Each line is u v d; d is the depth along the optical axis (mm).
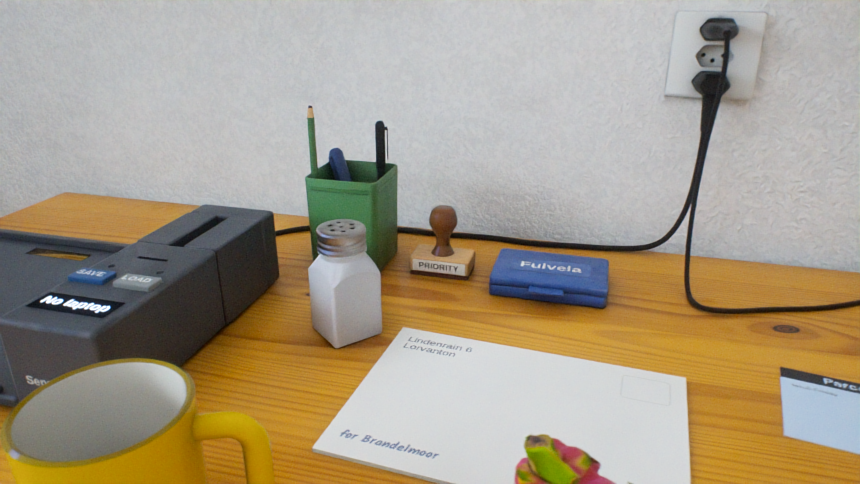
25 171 932
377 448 411
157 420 348
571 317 576
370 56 738
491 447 412
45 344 413
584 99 695
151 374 337
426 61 724
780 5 617
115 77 835
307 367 500
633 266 678
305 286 630
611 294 618
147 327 450
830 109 639
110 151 881
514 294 607
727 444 421
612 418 440
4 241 700
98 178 903
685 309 591
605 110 694
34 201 949
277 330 552
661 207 718
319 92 770
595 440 419
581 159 721
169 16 783
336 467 399
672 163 697
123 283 457
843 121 640
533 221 763
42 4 822
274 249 621
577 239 757
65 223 784
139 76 825
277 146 812
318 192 626
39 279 614
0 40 858
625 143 702
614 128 699
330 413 448
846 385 481
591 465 275
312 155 618
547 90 702
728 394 471
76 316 420
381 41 728
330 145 793
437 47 715
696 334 550
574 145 717
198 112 823
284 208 844
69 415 328
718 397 468
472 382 478
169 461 290
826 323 569
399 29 718
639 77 673
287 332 549
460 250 662
